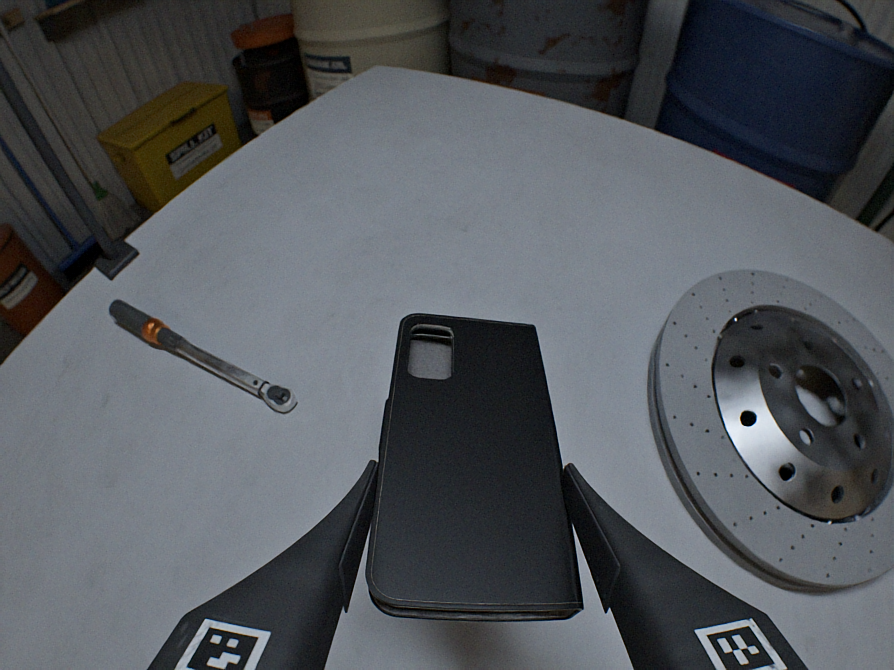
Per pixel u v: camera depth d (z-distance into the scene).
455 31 1.061
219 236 0.573
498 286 0.495
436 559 0.160
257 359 0.450
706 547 0.320
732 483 0.317
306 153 0.685
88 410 0.417
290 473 0.378
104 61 1.505
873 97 0.586
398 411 0.215
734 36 0.676
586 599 0.306
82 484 0.366
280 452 0.390
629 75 1.040
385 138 0.698
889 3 0.706
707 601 0.095
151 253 0.565
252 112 1.749
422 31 1.232
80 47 1.369
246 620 0.091
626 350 0.440
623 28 0.889
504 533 0.171
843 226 0.567
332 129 0.730
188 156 1.776
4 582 0.296
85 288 0.534
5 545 0.319
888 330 0.439
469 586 0.153
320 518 0.354
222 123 1.847
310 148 0.695
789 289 0.439
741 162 0.840
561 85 1.002
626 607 0.108
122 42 1.529
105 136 1.593
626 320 0.462
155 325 0.449
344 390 0.426
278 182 0.640
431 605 0.146
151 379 0.439
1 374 0.450
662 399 0.368
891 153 0.990
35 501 0.351
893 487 0.290
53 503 0.351
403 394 0.223
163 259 0.554
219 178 0.664
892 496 0.286
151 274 0.538
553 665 0.278
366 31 1.171
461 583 0.153
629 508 0.347
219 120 1.823
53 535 0.331
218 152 1.917
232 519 0.352
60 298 1.580
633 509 0.346
